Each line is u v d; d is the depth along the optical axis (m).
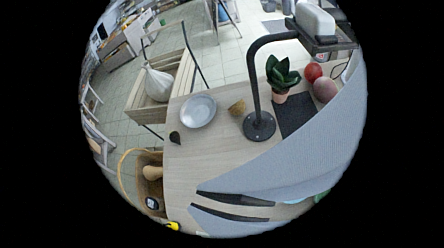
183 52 1.012
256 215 0.242
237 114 0.422
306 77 0.419
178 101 0.535
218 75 1.922
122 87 2.463
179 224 0.233
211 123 0.445
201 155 0.387
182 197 0.312
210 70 2.023
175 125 0.471
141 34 2.934
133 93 0.926
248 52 0.209
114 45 2.676
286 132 0.366
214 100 0.466
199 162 0.375
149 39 3.206
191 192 0.320
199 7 4.229
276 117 0.402
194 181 0.341
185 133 0.444
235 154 0.368
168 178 0.356
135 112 0.799
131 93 0.904
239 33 2.285
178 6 5.349
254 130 0.382
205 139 0.416
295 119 0.381
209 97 0.482
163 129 1.601
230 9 2.822
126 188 1.124
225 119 0.443
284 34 0.185
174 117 0.493
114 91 2.495
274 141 0.362
